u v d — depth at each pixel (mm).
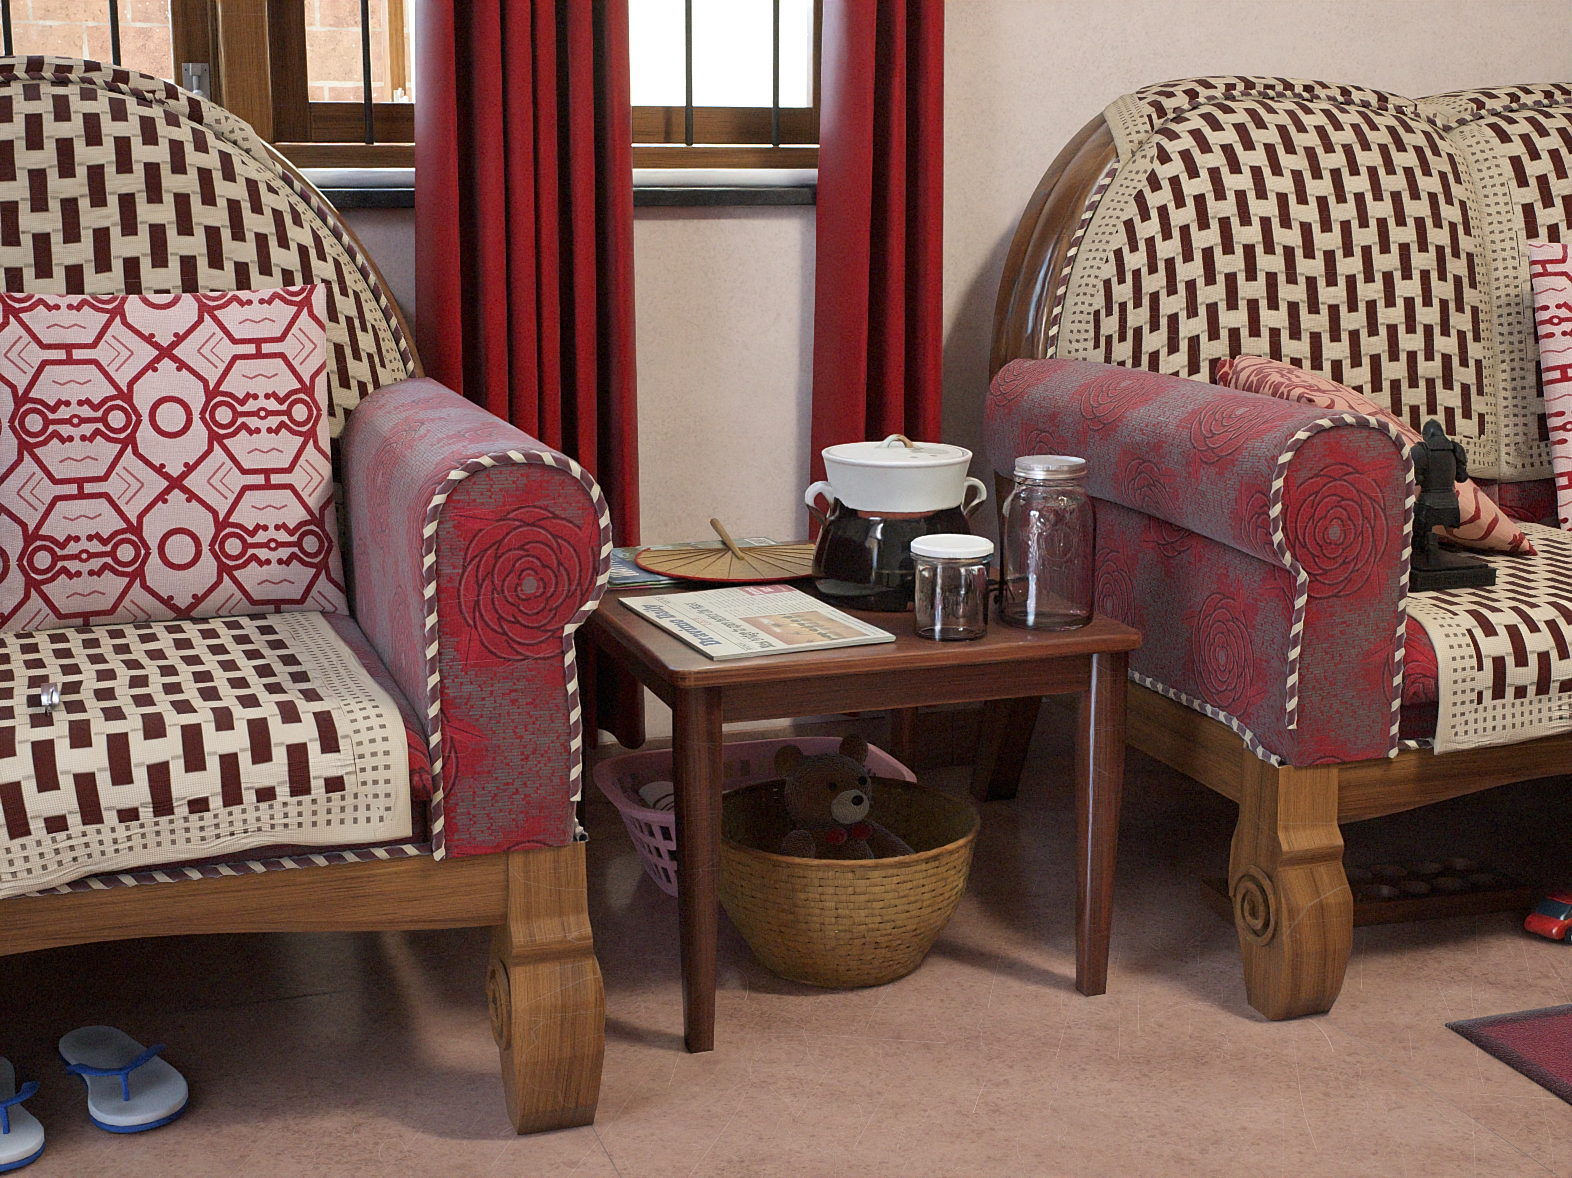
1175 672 2349
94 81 2303
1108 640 2154
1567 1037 2148
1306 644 2128
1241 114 2722
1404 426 2500
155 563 2119
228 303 2165
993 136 2943
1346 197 2709
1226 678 2244
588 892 2574
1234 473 2144
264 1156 1894
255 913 1827
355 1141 1924
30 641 2070
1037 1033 2165
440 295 2575
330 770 1800
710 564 2444
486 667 1844
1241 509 2135
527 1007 1891
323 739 1806
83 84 2302
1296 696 2132
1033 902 2545
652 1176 1860
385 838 1824
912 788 2459
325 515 2196
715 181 2845
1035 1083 2049
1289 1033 2167
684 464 2887
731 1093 2025
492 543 1823
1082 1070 2078
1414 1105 2004
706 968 2098
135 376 2109
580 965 1917
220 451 2129
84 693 1872
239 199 2272
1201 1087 2041
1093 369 2542
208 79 2730
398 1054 2110
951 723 3094
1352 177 2720
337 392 2297
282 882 1827
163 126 2275
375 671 1975
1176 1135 1941
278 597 2180
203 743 1776
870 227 2781
